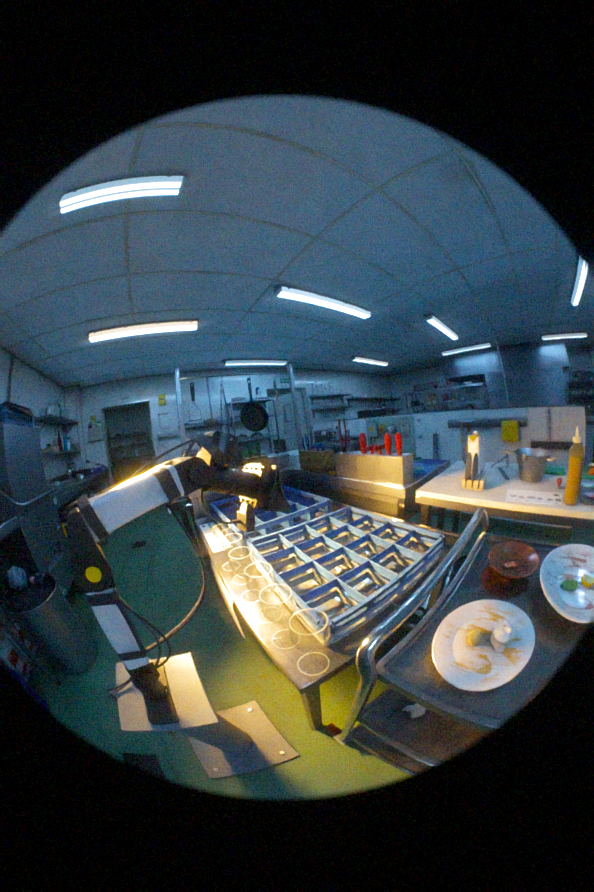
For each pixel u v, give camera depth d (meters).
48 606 0.453
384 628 0.203
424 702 0.094
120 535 2.549
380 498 1.000
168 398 3.824
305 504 1.204
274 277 1.567
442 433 1.985
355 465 1.134
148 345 2.385
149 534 2.636
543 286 0.624
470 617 0.203
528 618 0.110
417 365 5.390
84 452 3.003
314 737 0.305
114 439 5.686
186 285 1.431
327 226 0.939
